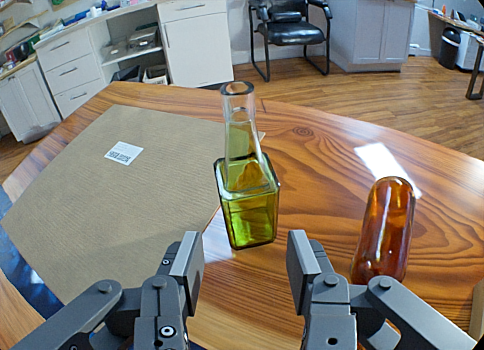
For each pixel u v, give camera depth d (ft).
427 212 1.135
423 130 5.418
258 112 1.850
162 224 1.239
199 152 1.580
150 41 5.862
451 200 1.155
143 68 7.672
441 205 1.147
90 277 1.037
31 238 1.192
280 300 0.951
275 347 0.813
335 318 0.185
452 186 1.222
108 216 1.290
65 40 4.779
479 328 0.549
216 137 1.666
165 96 2.151
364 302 0.236
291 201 1.292
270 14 6.801
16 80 4.974
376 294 0.224
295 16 6.617
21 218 1.302
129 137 1.763
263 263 1.076
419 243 1.023
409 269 0.945
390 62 7.292
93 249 1.148
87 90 5.918
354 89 6.846
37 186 1.503
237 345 0.832
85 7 5.692
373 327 0.230
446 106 6.201
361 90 6.802
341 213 1.211
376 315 0.225
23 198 1.430
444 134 5.270
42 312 0.887
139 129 1.817
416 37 8.584
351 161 1.446
